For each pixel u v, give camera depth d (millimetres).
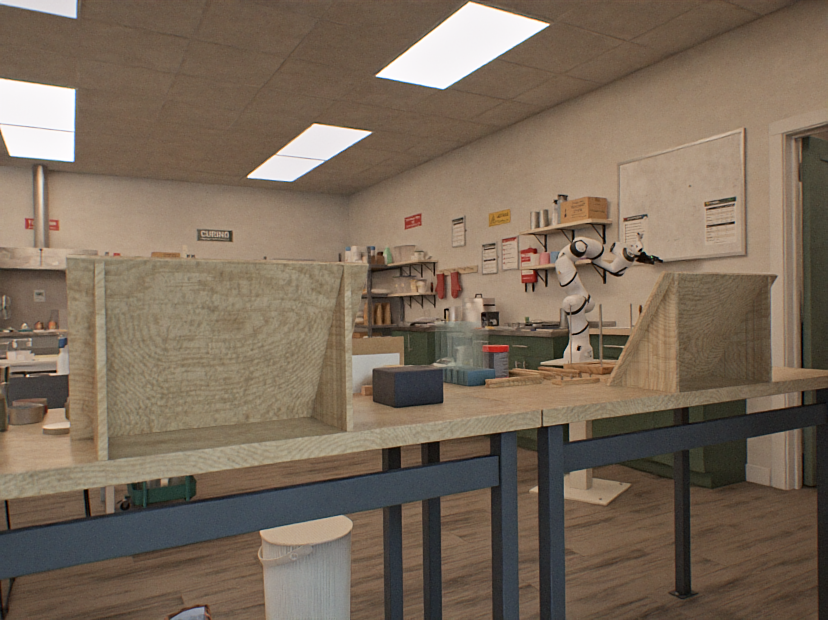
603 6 3452
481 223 6086
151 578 2472
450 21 3575
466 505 3334
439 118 5421
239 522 973
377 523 3073
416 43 3856
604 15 3558
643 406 1375
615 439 1382
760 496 3414
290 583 1944
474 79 4516
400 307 7467
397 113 5266
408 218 7379
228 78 4425
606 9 3487
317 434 1009
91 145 6112
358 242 8674
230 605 2233
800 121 3415
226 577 2470
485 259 6019
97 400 847
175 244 7778
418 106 5094
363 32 3728
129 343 936
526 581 2393
